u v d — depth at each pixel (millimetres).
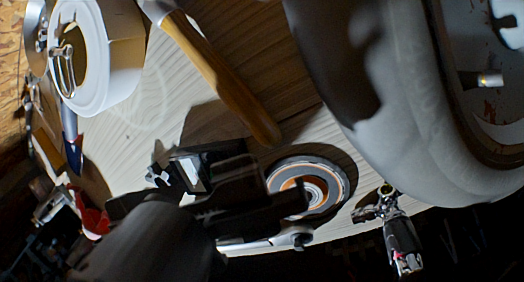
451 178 90
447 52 64
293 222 273
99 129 244
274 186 230
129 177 293
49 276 993
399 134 87
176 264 61
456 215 1301
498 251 1620
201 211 102
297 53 151
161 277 51
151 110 207
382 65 70
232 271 2563
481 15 57
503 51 61
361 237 1061
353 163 201
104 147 265
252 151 215
